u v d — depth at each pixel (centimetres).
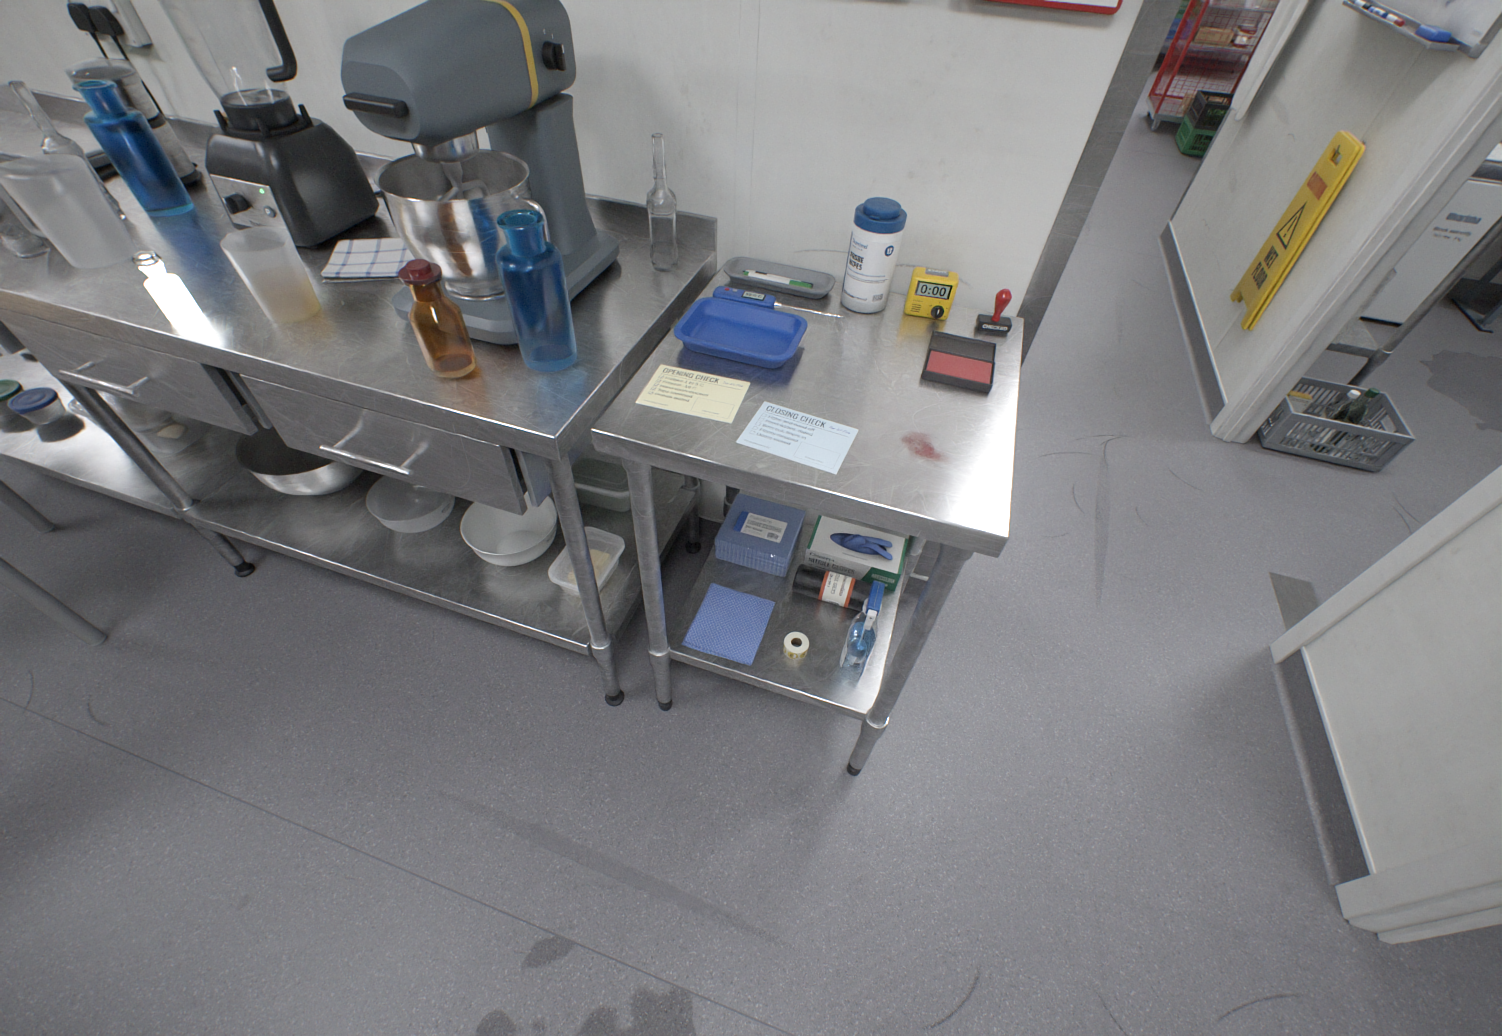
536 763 145.5
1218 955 126.4
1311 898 134.2
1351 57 221.7
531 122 97.8
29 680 153.1
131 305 101.9
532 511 156.4
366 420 97.1
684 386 94.1
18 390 175.7
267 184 108.5
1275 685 168.9
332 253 116.9
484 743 148.1
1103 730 157.8
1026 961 124.1
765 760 148.6
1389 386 271.4
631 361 101.8
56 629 162.7
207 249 115.6
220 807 135.9
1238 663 173.0
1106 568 193.9
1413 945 129.2
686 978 119.6
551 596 144.2
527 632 140.2
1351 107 213.2
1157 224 380.6
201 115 143.1
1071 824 142.1
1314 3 260.2
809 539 159.7
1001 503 80.6
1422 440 246.3
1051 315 299.0
